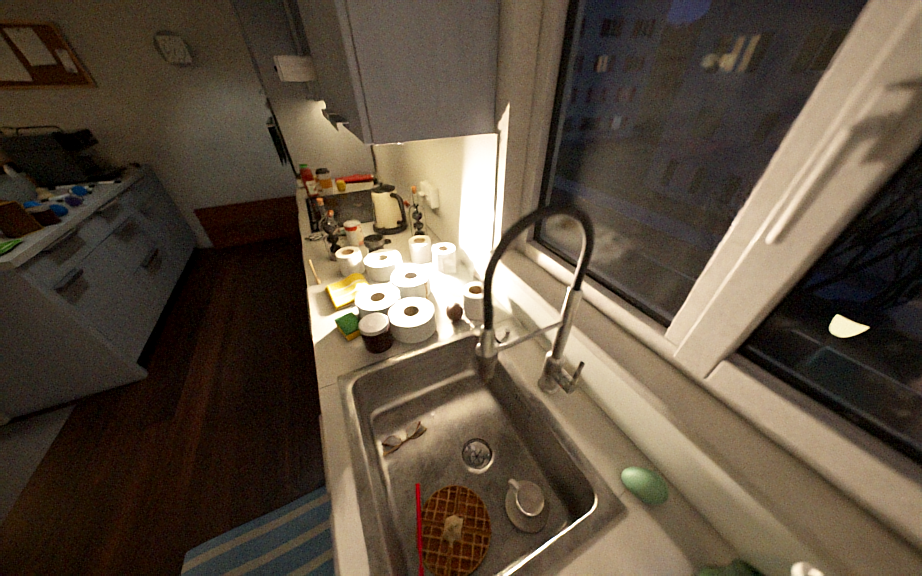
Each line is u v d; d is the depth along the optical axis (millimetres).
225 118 2762
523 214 886
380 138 668
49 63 2158
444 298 1069
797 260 364
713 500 514
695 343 509
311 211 1736
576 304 574
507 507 699
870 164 296
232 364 1954
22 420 1647
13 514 1294
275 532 1230
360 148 2250
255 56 1730
